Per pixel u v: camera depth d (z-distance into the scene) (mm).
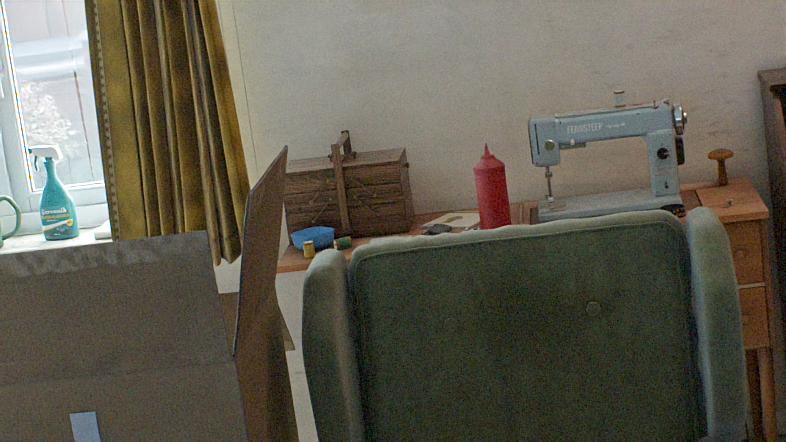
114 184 4790
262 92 4866
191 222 4770
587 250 3209
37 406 2866
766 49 4736
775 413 4505
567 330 3215
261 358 3042
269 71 4852
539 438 3237
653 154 4536
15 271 2786
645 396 3213
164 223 4771
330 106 4860
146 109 4742
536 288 3218
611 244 3207
